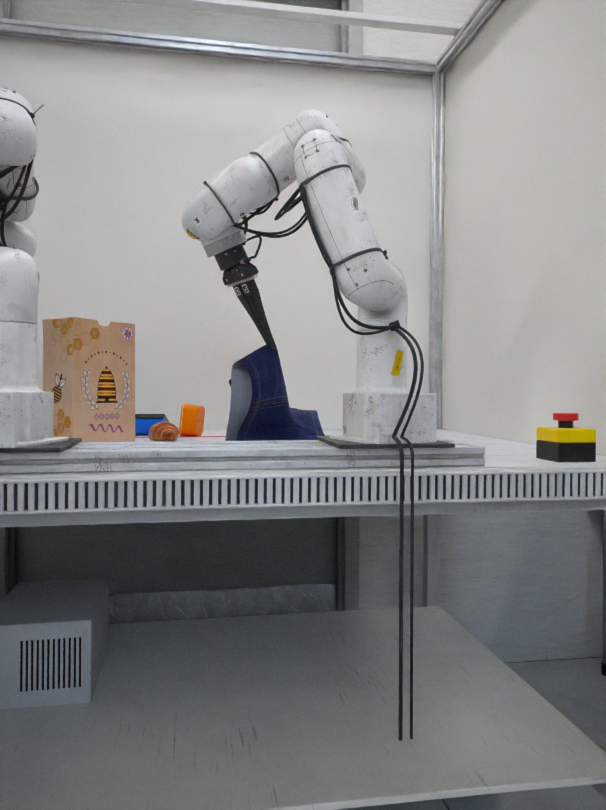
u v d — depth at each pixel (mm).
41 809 998
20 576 1880
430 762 1122
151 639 1657
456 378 1826
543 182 1384
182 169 1822
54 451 887
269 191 1086
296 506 957
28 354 942
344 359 1911
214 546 1973
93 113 1780
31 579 1885
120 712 1288
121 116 1792
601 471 993
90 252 1785
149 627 1739
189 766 1107
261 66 1854
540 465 1023
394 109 1922
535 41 1422
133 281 1805
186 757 1133
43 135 1759
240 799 1020
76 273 1780
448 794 1045
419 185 1939
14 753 1148
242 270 1162
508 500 969
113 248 1795
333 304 1902
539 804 1384
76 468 905
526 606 2094
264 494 911
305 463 960
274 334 1874
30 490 856
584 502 1035
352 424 1015
